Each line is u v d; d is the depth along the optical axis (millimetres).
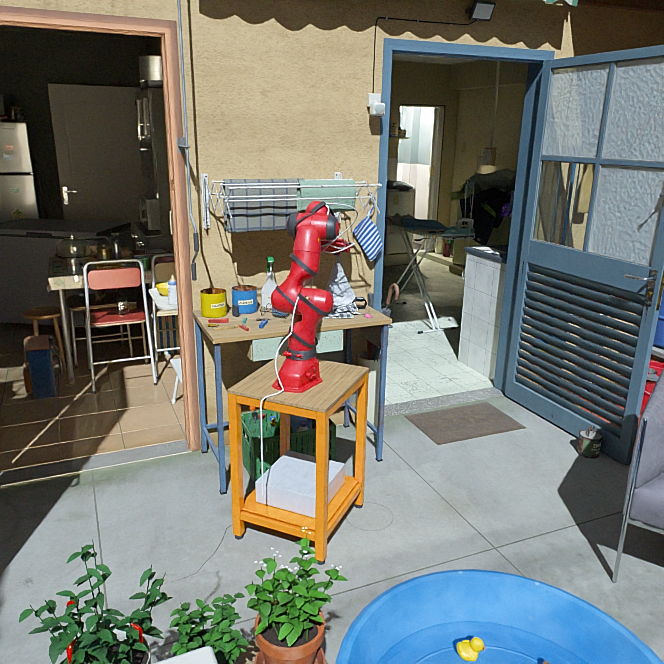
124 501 2929
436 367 4654
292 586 1400
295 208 2997
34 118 6350
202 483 3087
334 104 3135
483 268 4379
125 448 3413
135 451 3379
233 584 2410
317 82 3070
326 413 2315
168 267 4173
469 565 2538
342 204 2653
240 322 2972
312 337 2492
